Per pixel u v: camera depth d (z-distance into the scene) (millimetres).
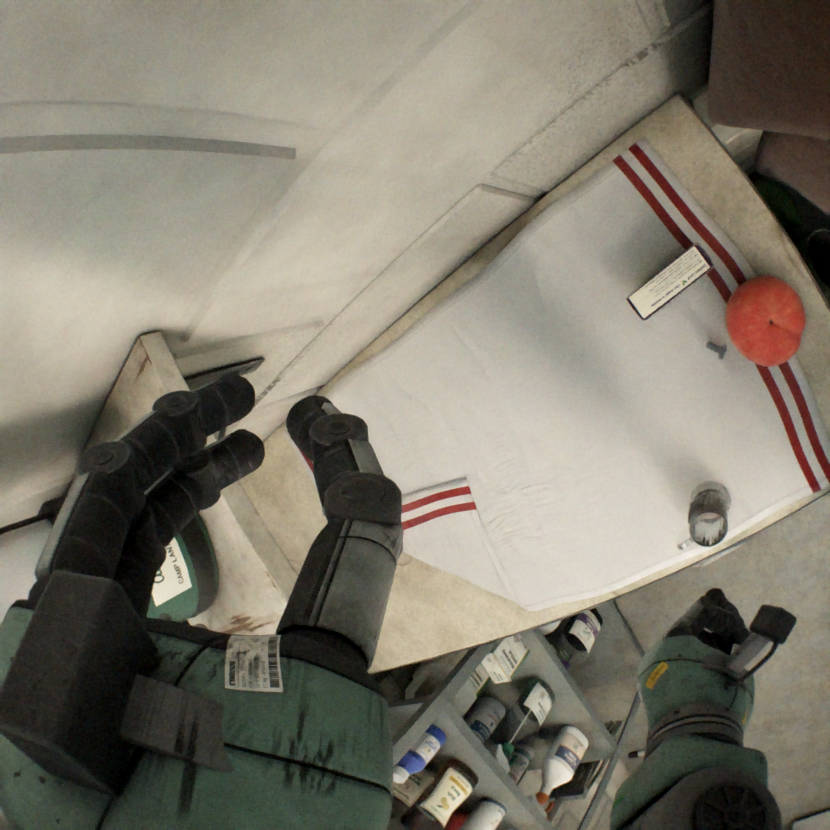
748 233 451
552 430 615
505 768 978
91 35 117
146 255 256
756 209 439
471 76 274
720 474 521
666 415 542
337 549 124
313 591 113
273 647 86
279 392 672
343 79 221
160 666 75
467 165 388
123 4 114
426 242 496
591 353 571
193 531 315
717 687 241
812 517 1184
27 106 126
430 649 802
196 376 448
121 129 172
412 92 262
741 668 248
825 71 145
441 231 491
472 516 697
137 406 341
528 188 523
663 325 522
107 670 60
